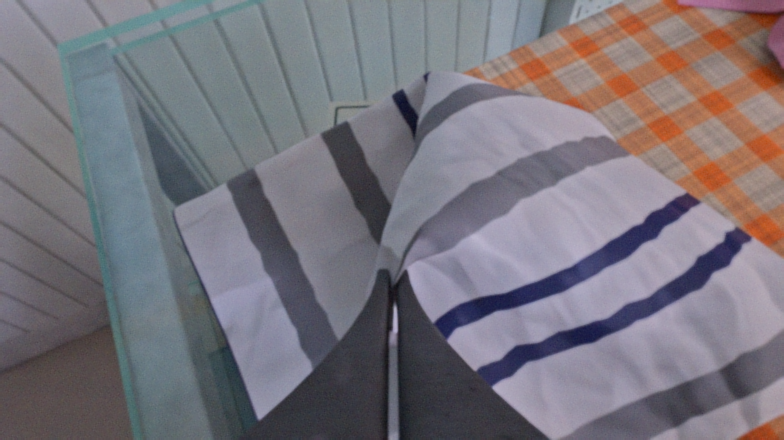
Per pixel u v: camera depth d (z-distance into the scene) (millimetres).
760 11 273
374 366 103
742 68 259
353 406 89
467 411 88
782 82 253
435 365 103
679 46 268
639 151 240
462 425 84
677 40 270
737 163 234
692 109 249
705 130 243
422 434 83
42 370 1181
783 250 214
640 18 279
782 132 240
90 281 1067
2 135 717
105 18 647
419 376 99
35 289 1013
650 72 261
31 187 810
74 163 808
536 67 267
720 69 259
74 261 995
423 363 104
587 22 280
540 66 267
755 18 274
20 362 1189
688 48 267
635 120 248
